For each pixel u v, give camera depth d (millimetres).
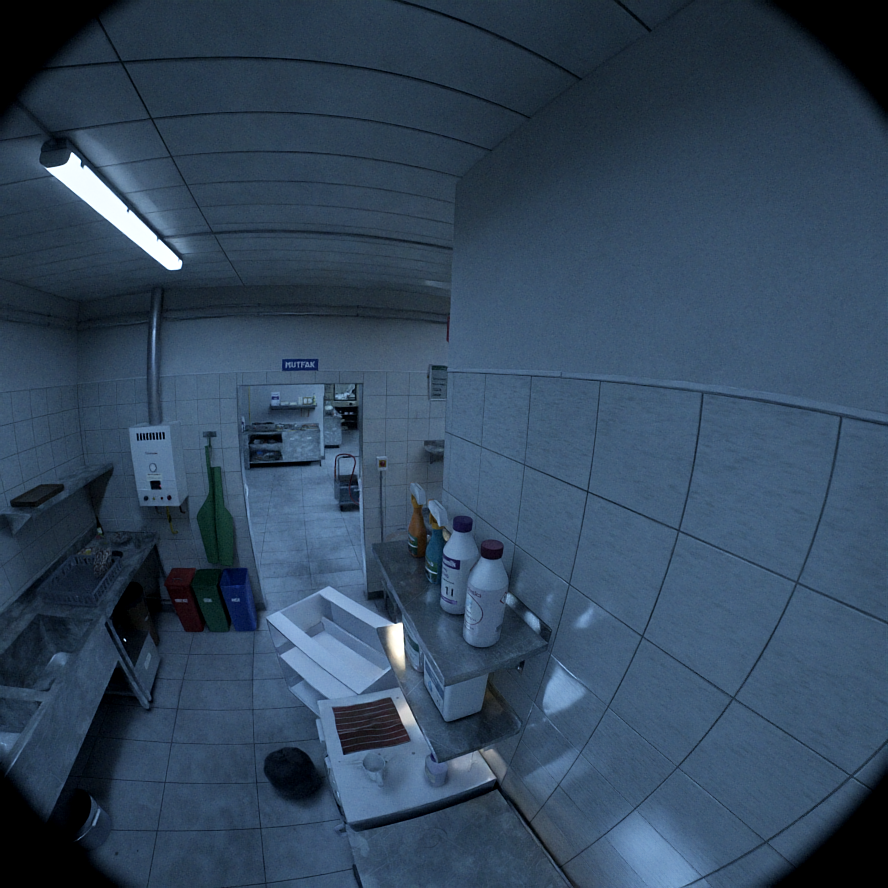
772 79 142
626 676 467
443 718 792
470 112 602
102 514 1987
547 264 649
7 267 676
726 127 229
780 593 254
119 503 2062
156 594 2297
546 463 702
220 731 1376
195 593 2189
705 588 361
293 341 2504
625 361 501
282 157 749
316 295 2497
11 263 666
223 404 2366
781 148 178
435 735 728
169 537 2312
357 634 2024
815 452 230
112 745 903
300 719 1675
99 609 1181
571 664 604
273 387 7660
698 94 239
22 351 1025
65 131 285
